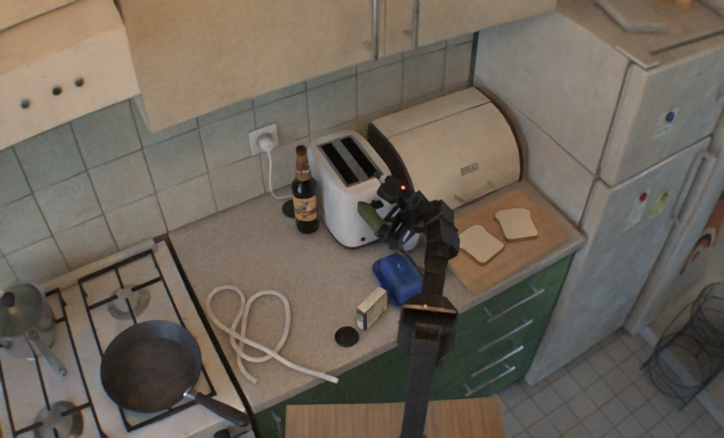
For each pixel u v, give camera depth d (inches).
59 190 55.18
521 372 86.28
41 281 60.65
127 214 61.63
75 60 30.29
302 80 46.85
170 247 68.22
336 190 60.12
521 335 76.13
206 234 66.10
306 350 56.17
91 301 60.07
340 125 69.29
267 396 52.84
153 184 61.19
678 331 97.44
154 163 59.47
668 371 91.70
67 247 59.91
